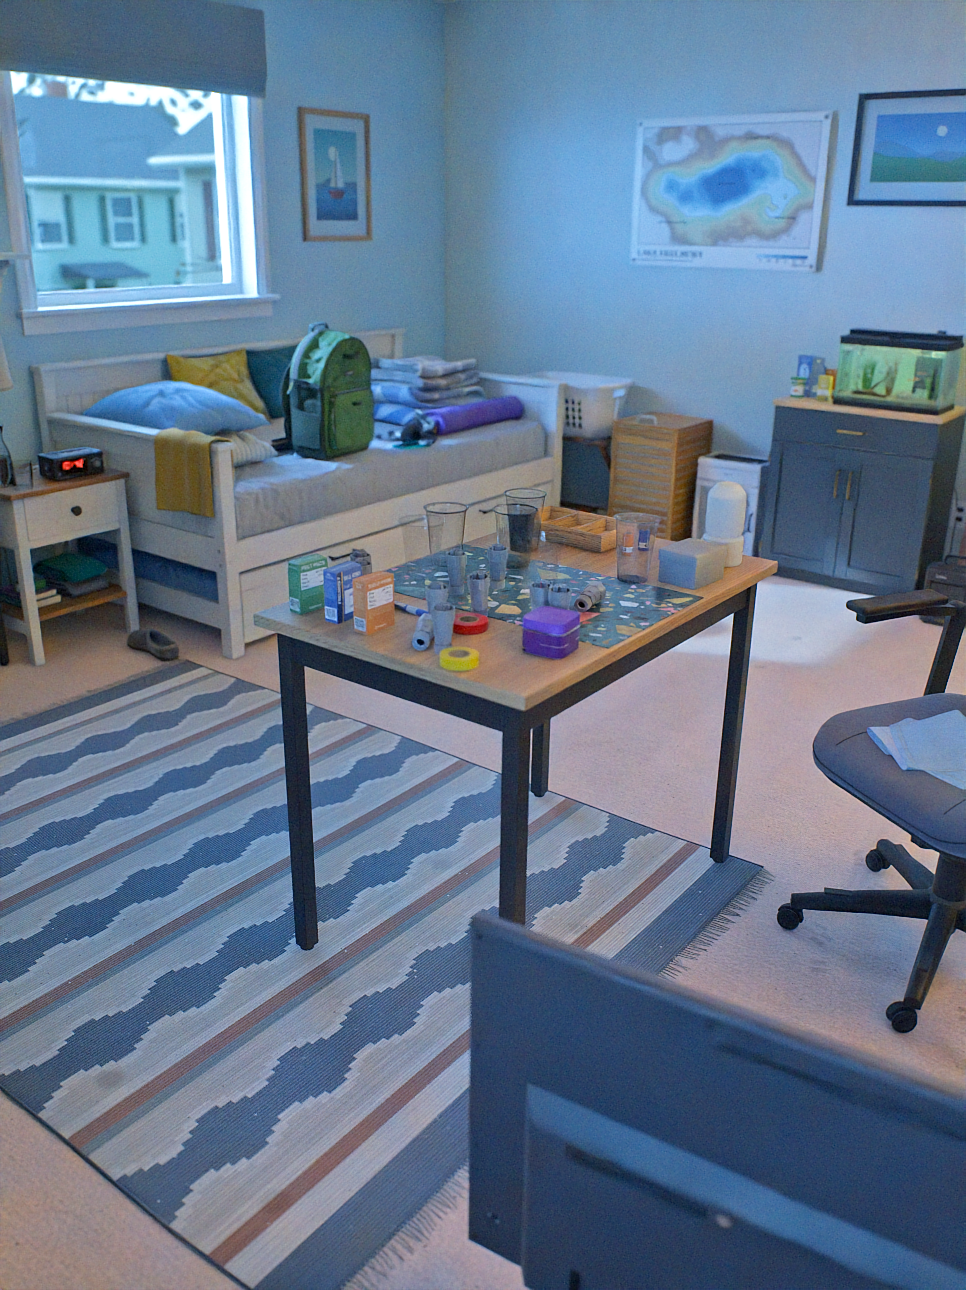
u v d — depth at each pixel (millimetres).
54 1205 1723
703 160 4824
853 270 4592
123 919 2427
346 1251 1647
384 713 3467
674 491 4972
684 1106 1306
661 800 2962
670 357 5210
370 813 2874
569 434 5281
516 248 5557
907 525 4391
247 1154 1818
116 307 4330
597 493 5670
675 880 2594
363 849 2709
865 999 2205
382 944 2355
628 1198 1362
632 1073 1333
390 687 1950
